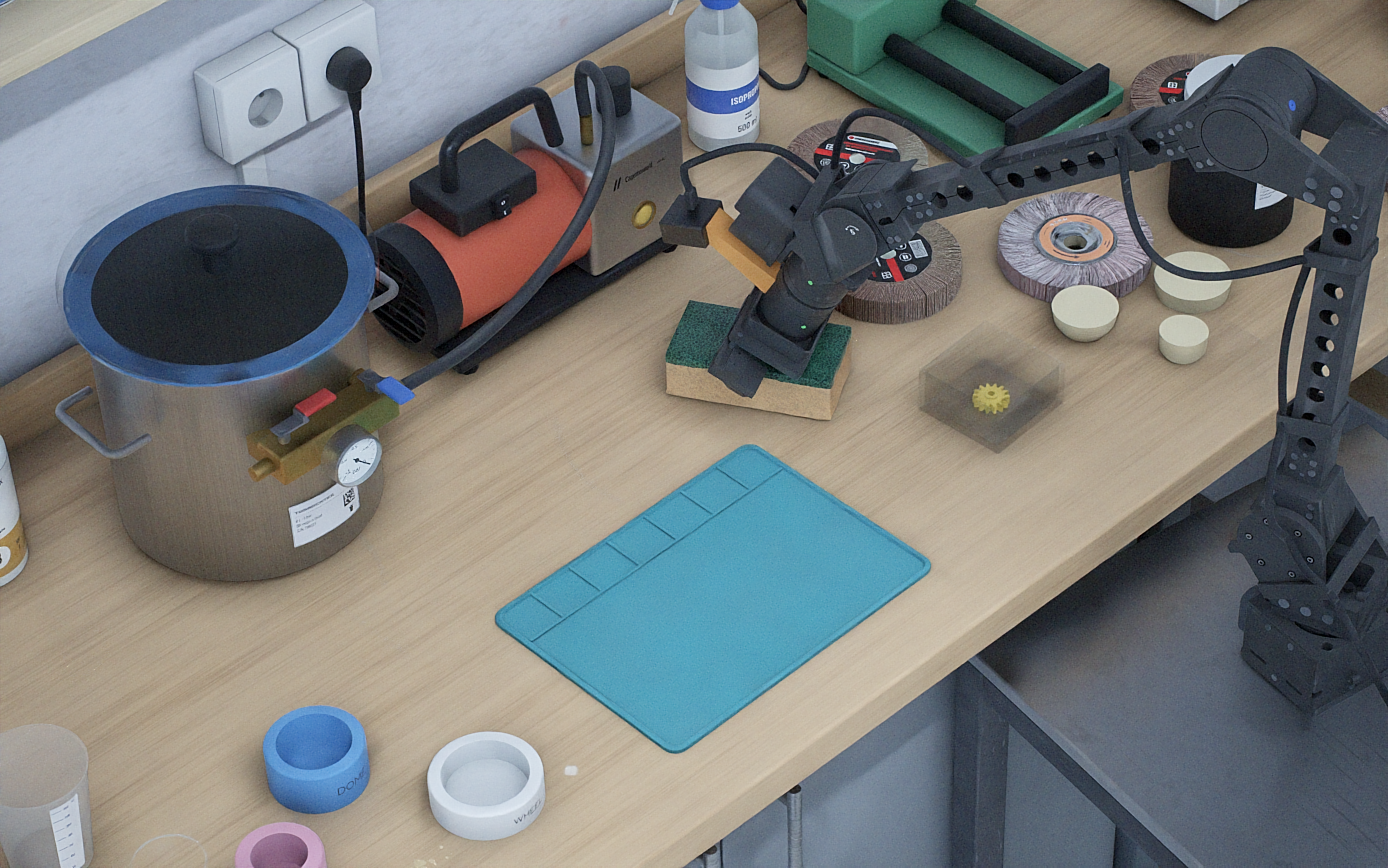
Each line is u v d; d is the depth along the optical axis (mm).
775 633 2907
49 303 3091
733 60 3309
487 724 2846
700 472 3056
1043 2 3546
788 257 3084
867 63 3414
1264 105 2621
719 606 2932
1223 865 2823
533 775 2766
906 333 3182
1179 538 3098
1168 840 2851
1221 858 2828
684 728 2832
